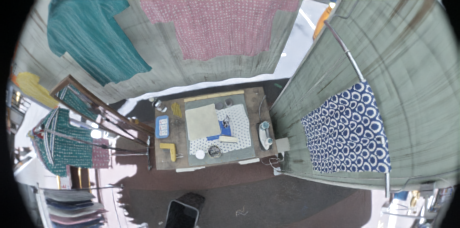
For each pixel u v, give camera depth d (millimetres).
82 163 688
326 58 541
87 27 243
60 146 456
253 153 960
